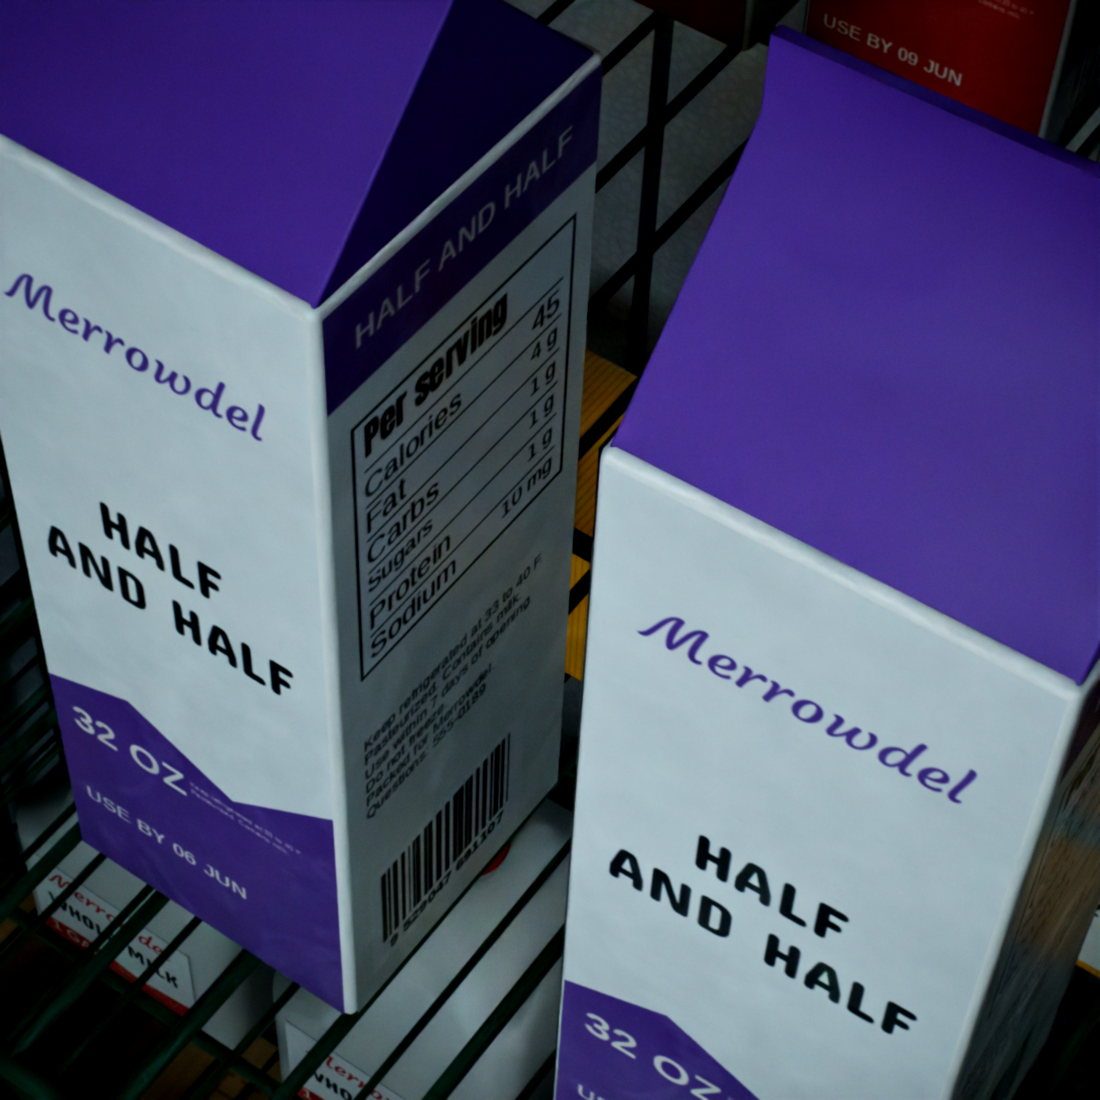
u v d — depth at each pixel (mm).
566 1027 455
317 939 486
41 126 367
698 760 372
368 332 365
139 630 444
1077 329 314
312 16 350
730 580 338
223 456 388
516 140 376
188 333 371
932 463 322
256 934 502
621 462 336
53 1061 1392
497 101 367
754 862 382
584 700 380
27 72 368
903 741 341
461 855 509
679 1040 434
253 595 411
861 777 352
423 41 344
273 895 484
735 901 393
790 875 379
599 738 384
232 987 508
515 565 457
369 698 430
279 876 477
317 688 419
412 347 379
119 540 427
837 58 316
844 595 327
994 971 369
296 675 420
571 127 389
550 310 416
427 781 472
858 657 334
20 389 413
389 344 372
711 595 343
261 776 453
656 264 1112
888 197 322
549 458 446
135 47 361
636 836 397
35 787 1365
